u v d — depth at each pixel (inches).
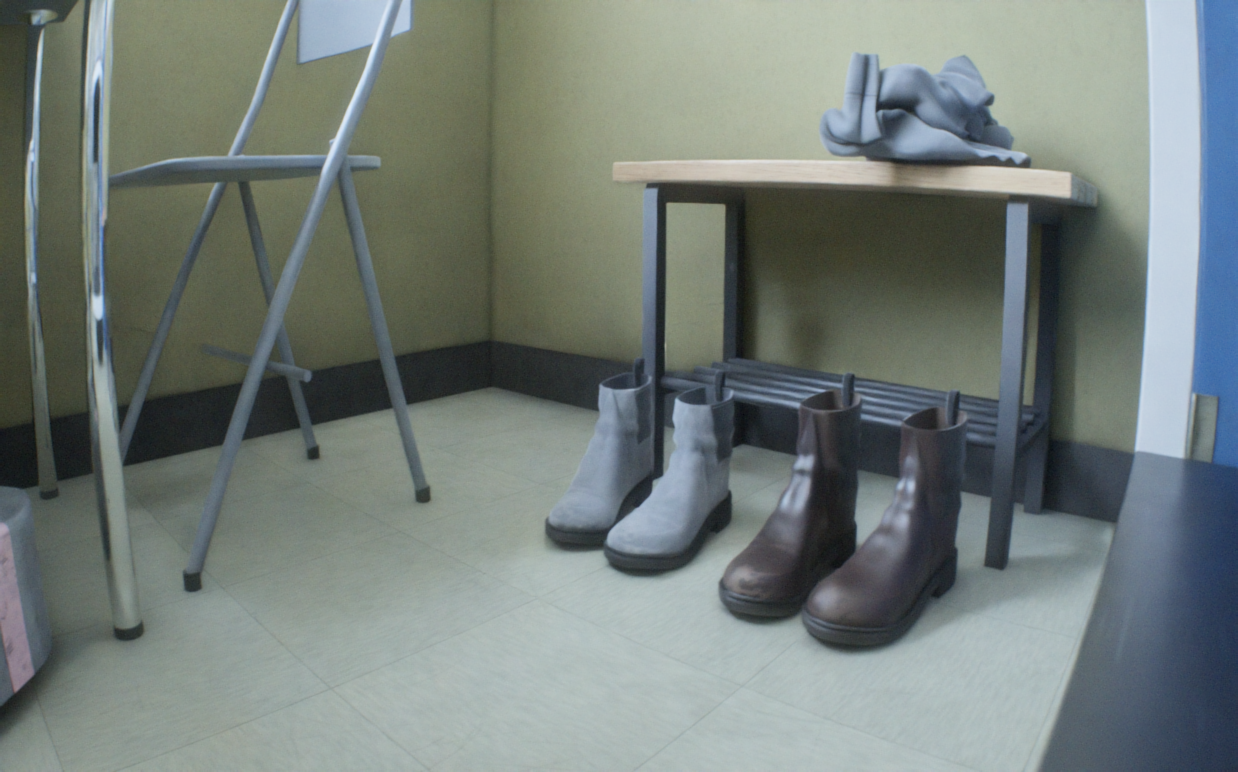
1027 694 30.12
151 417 57.66
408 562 43.47
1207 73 27.32
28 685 26.88
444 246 80.14
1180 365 23.67
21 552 25.91
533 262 80.92
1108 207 46.18
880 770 26.59
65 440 51.72
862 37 56.46
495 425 71.50
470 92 80.53
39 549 39.75
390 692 31.18
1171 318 23.76
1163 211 23.56
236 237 62.65
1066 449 49.46
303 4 55.33
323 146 68.29
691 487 45.88
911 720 29.37
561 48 75.82
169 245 57.88
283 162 41.88
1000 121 50.50
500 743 28.48
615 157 72.84
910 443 38.46
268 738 27.18
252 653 32.82
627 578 42.50
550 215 78.79
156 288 57.34
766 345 64.73
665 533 43.66
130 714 26.86
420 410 76.13
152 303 57.18
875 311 58.33
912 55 54.12
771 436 64.95
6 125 45.47
